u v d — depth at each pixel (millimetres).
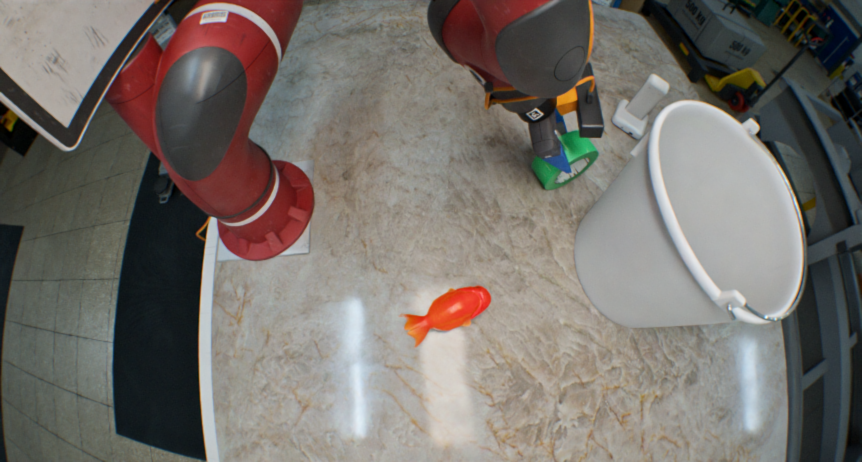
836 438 596
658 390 467
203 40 215
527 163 608
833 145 653
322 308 520
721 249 430
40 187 1674
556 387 478
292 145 624
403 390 479
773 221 315
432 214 573
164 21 1282
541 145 405
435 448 449
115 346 1280
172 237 1492
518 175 599
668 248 287
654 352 490
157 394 1218
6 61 62
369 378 485
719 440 421
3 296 1306
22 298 1325
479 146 620
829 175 696
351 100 660
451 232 562
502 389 479
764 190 326
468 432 458
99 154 1731
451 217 571
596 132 356
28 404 1049
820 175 752
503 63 208
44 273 1405
